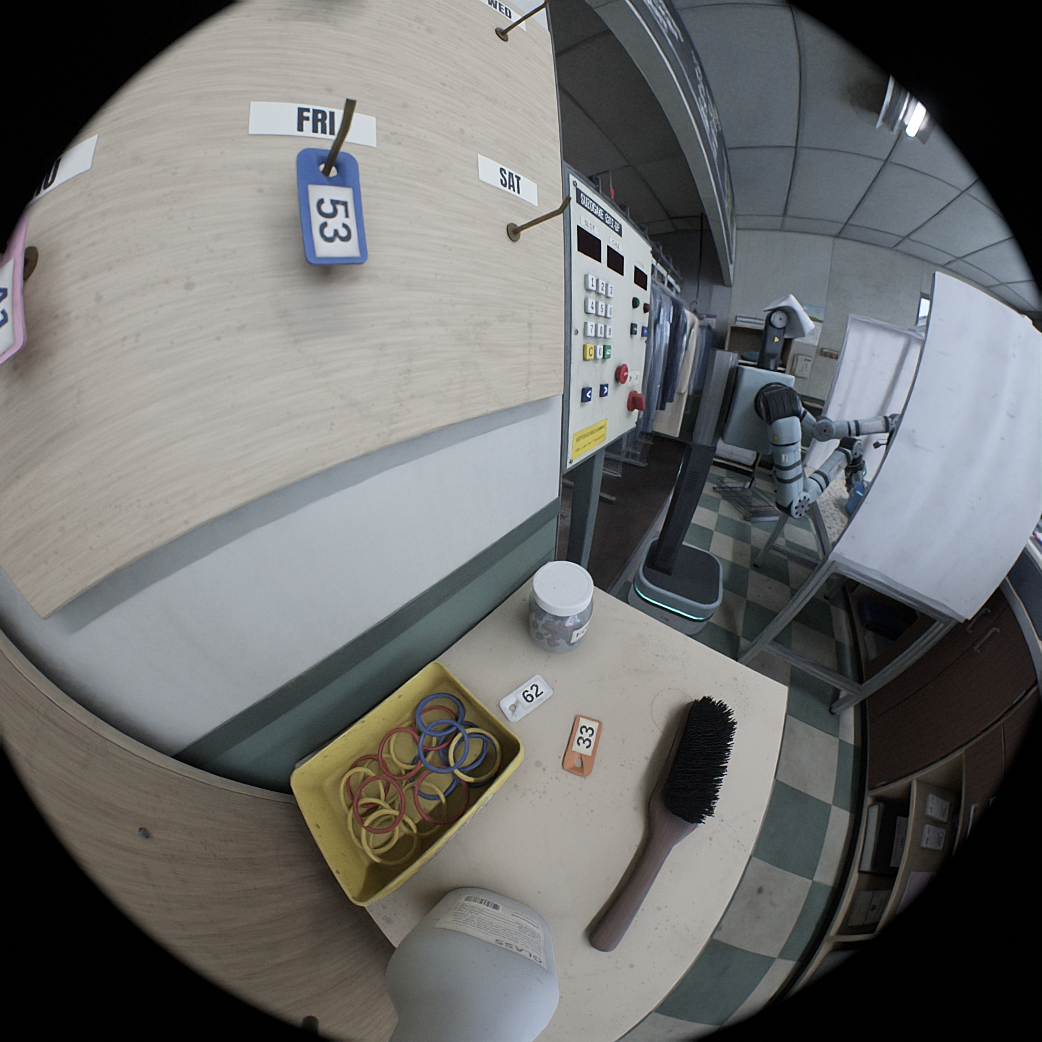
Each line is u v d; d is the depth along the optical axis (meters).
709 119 0.410
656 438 3.605
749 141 0.606
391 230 0.110
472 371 0.193
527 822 0.155
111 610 0.062
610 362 0.409
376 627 0.222
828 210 0.819
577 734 0.221
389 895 0.093
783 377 0.547
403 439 0.172
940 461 0.241
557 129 0.138
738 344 2.328
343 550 0.180
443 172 0.109
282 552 0.145
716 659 0.267
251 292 0.078
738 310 2.171
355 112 0.059
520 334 0.214
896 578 0.381
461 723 0.231
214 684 0.117
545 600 0.266
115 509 0.057
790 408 0.495
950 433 0.203
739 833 0.108
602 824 0.147
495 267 0.169
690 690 0.242
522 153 0.134
